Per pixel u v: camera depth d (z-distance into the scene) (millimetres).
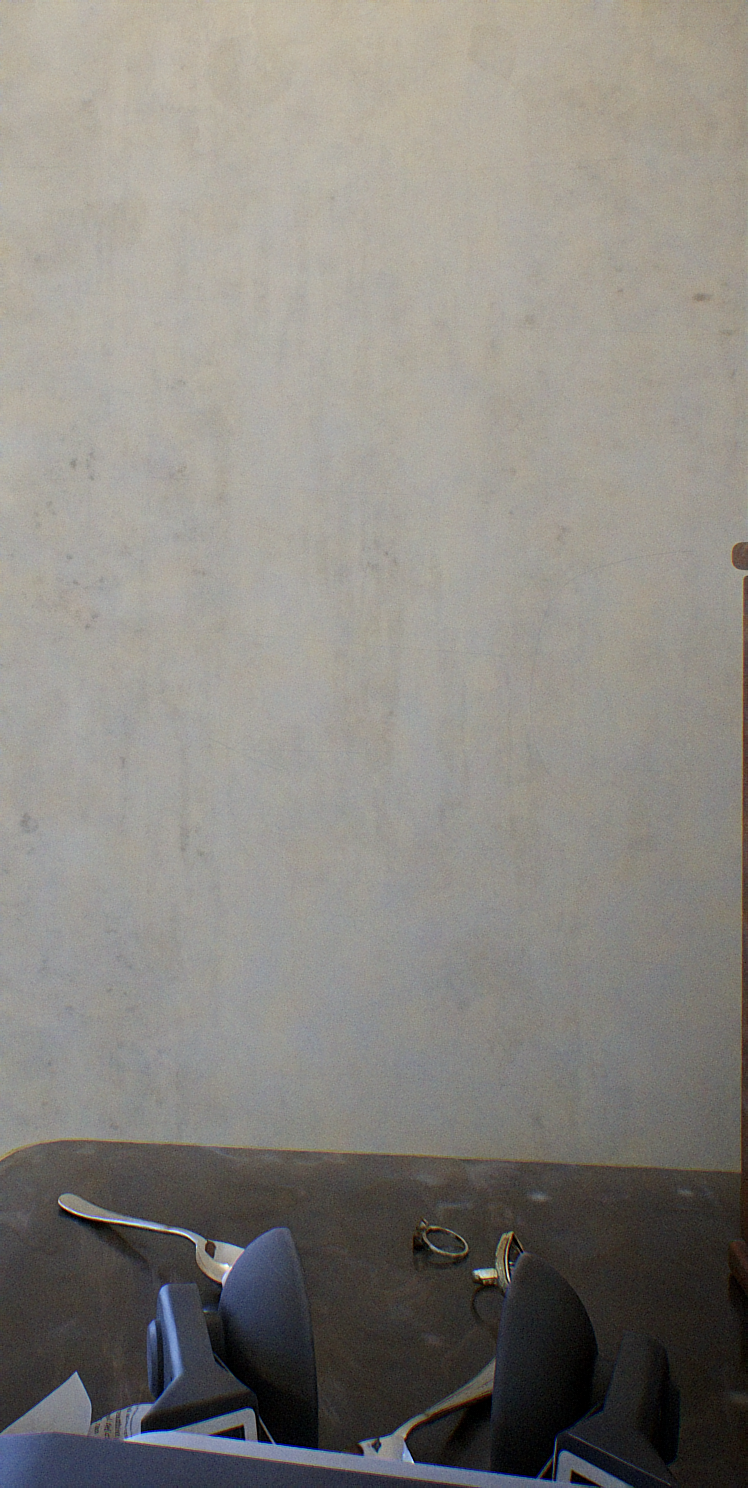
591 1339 228
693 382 799
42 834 874
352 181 836
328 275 839
